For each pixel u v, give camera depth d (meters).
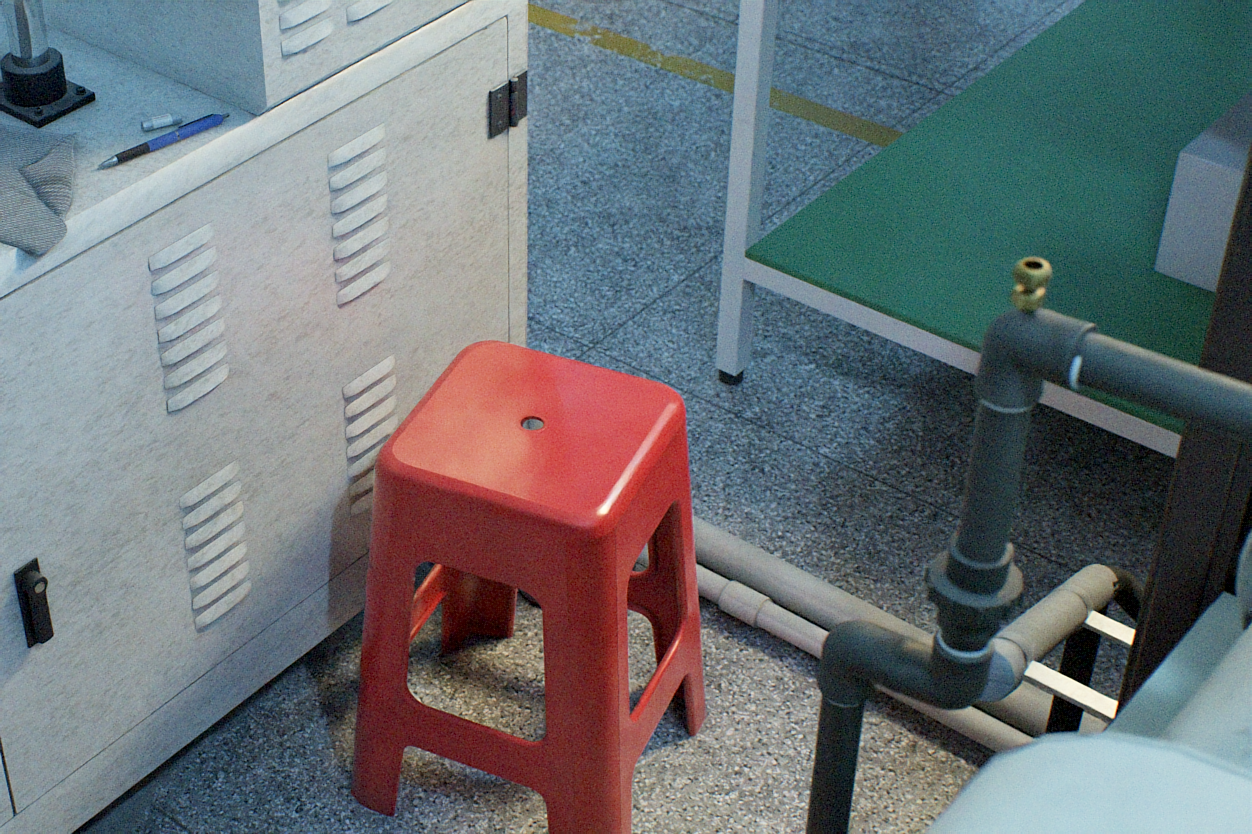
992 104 2.990
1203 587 1.483
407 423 2.058
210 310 1.934
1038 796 0.865
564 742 2.061
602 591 1.963
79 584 1.951
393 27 1.985
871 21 3.716
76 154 1.869
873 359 2.882
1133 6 3.218
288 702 2.396
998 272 2.638
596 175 3.327
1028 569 2.516
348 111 1.981
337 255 2.052
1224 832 0.816
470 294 2.260
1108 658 2.386
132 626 2.036
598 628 1.983
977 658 1.178
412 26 2.006
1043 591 2.483
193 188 1.860
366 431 2.211
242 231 1.932
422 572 2.568
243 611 2.168
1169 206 2.564
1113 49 3.107
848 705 1.268
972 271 2.643
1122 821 0.828
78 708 2.022
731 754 2.295
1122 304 2.566
